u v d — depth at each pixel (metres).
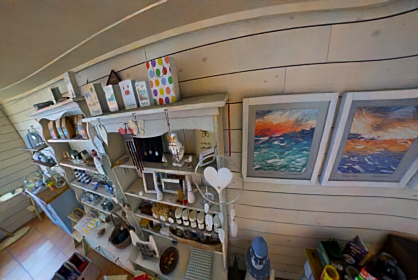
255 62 0.609
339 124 0.567
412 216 0.636
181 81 0.758
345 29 0.454
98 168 0.948
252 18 0.530
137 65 0.792
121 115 0.632
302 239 0.954
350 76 0.507
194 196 0.878
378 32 0.422
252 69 0.624
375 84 0.484
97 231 1.412
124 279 1.069
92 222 1.525
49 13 0.307
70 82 0.715
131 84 0.659
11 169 2.030
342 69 0.508
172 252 1.180
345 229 0.807
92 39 0.529
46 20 0.330
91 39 0.526
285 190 0.829
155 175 0.959
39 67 0.686
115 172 0.960
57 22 0.352
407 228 0.671
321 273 0.727
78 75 0.981
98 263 1.545
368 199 0.679
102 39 0.573
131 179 1.123
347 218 0.770
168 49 0.701
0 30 0.341
